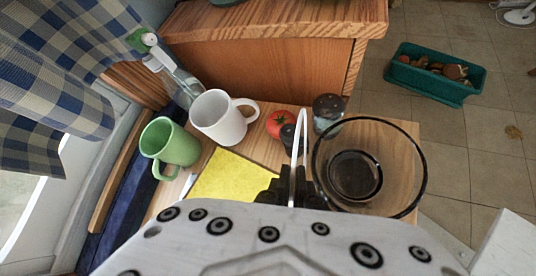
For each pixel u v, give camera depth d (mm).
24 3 150
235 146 350
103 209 309
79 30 193
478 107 836
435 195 753
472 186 715
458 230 669
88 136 167
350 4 204
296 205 99
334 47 246
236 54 325
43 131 192
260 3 257
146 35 187
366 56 1168
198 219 52
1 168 123
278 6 241
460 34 1038
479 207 674
